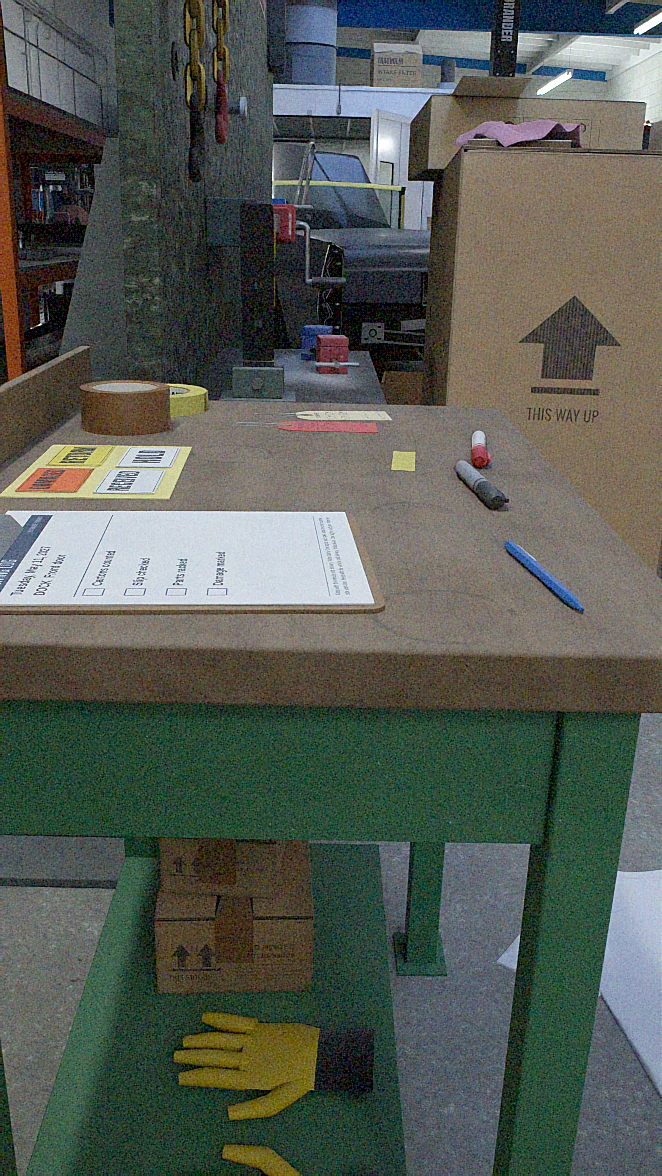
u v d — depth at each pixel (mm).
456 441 1156
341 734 645
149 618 616
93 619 612
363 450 1096
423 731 644
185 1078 1127
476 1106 1363
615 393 2335
